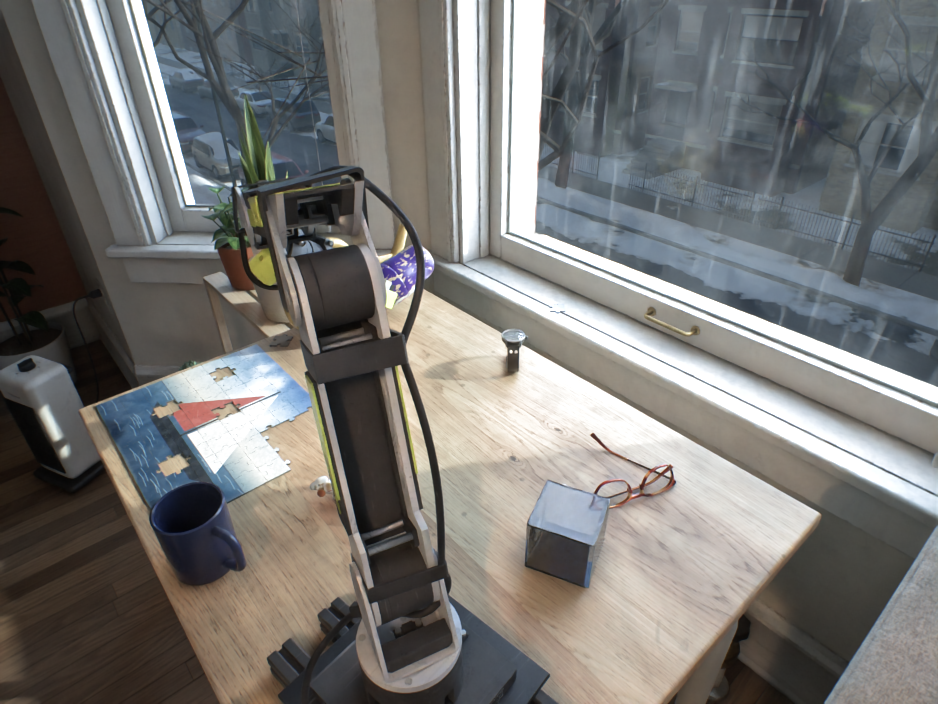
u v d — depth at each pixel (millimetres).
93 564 1629
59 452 1788
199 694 1333
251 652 648
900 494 936
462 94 1440
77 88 1580
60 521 1758
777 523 782
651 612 679
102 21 1562
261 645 654
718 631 659
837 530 1089
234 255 1472
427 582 496
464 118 1473
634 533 773
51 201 2273
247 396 1028
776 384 1182
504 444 919
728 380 1194
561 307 1450
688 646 645
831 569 1128
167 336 2018
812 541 1137
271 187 440
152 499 833
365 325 473
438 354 1132
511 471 870
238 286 1534
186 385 1058
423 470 875
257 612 688
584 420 963
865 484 965
